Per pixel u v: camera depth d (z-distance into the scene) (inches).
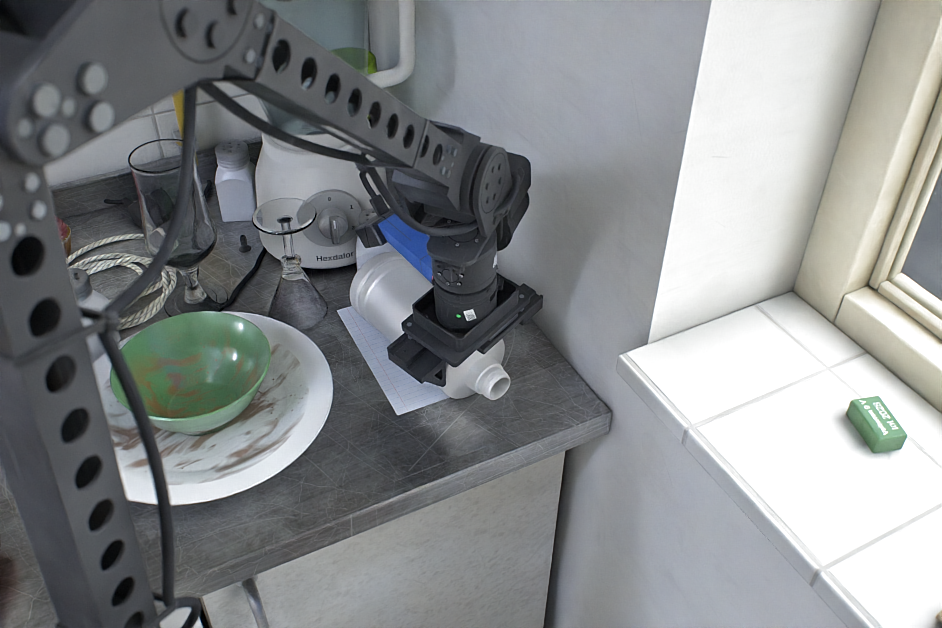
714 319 32.70
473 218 28.84
